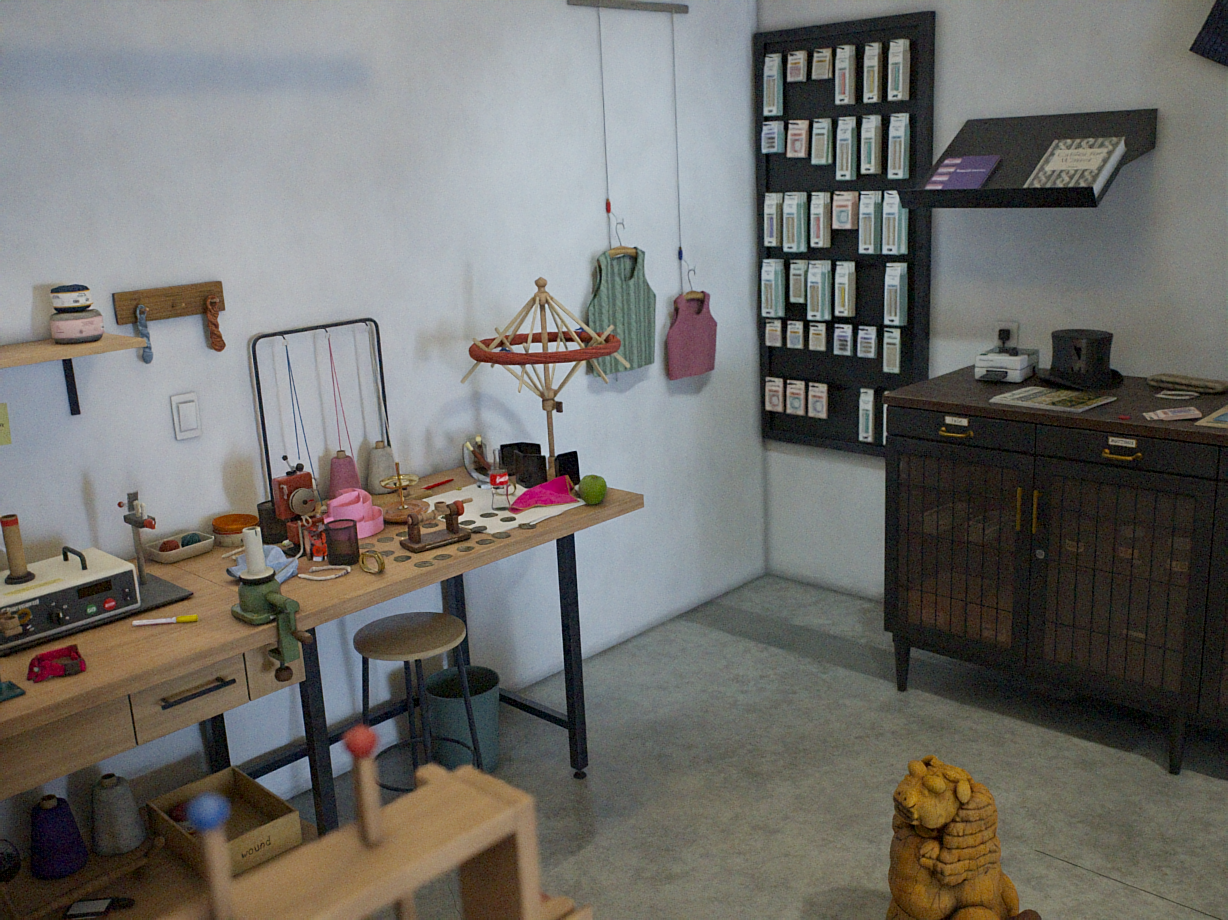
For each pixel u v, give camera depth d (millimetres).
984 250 4174
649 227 4327
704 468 4762
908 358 4441
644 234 4312
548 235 3969
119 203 2915
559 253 4017
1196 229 3681
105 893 2763
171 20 2946
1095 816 3227
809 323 4709
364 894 1018
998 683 4037
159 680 2393
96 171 2864
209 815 949
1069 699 3898
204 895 2737
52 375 2856
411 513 3003
